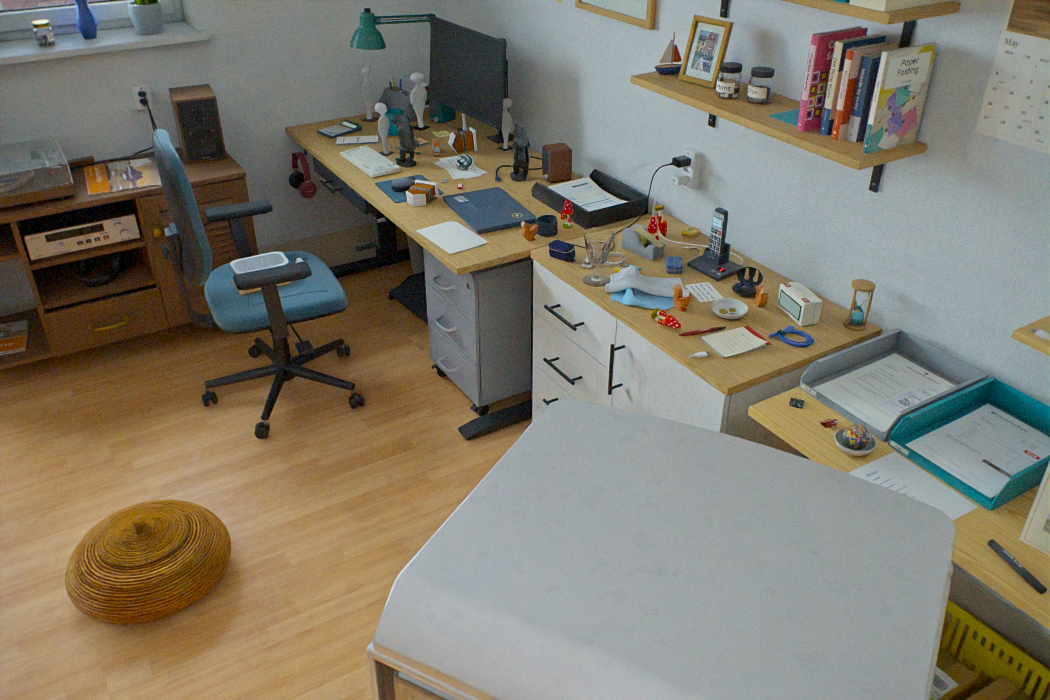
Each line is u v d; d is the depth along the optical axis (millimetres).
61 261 3333
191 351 3729
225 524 2848
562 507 1467
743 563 1360
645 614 1276
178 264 3033
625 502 1477
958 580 2427
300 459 3124
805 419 2096
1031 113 1925
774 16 2457
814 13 2341
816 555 1373
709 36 2546
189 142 3518
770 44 2496
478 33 3399
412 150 3486
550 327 2861
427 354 3704
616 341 2549
